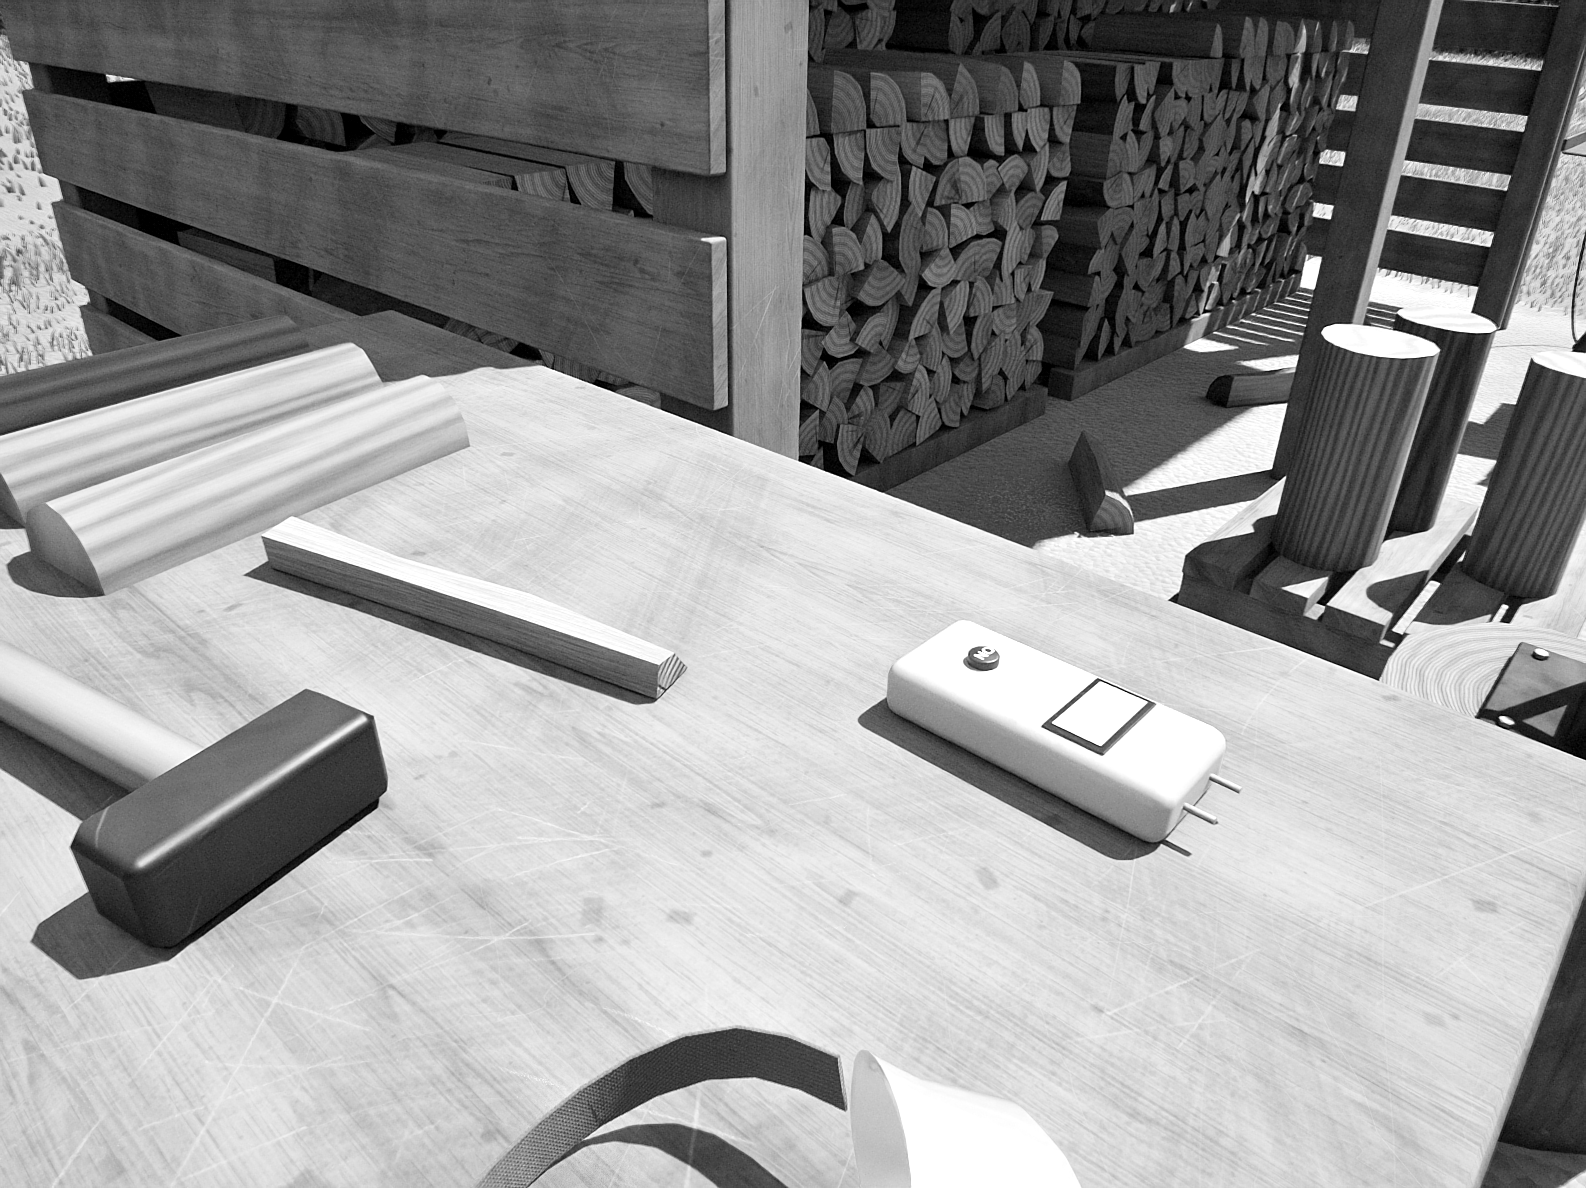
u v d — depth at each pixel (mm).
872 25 2752
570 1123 300
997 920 389
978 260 2516
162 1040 335
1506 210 3764
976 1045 343
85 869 358
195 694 493
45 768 445
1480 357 1964
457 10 1019
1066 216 2948
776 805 439
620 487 697
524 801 437
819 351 2223
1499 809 445
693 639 545
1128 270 3119
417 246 1209
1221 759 443
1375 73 2225
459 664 520
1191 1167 308
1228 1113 323
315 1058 332
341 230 1311
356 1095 321
